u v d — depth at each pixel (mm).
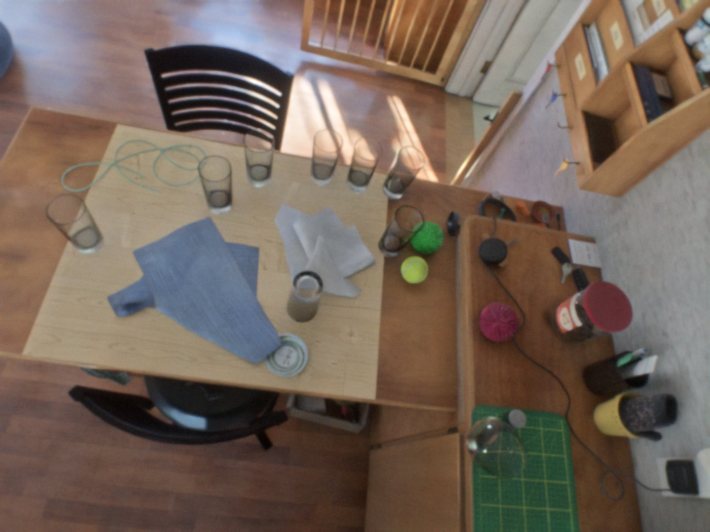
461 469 906
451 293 1130
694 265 854
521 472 862
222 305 994
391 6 2660
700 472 764
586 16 1169
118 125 1144
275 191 1152
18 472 1524
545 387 952
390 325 1061
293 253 1078
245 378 942
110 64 2355
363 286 1087
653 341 924
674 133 885
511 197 1306
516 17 2302
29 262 956
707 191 849
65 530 1482
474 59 2541
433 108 2688
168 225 1054
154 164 1112
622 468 909
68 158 1079
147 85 2343
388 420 1569
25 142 1074
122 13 2528
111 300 952
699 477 764
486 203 1278
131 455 1619
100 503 1536
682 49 873
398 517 1228
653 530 842
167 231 1047
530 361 972
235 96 1402
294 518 1638
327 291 1052
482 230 1096
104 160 1093
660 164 971
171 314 947
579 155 1094
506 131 1802
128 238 1021
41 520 1480
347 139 2453
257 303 1012
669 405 811
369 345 1027
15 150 1060
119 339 924
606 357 1014
